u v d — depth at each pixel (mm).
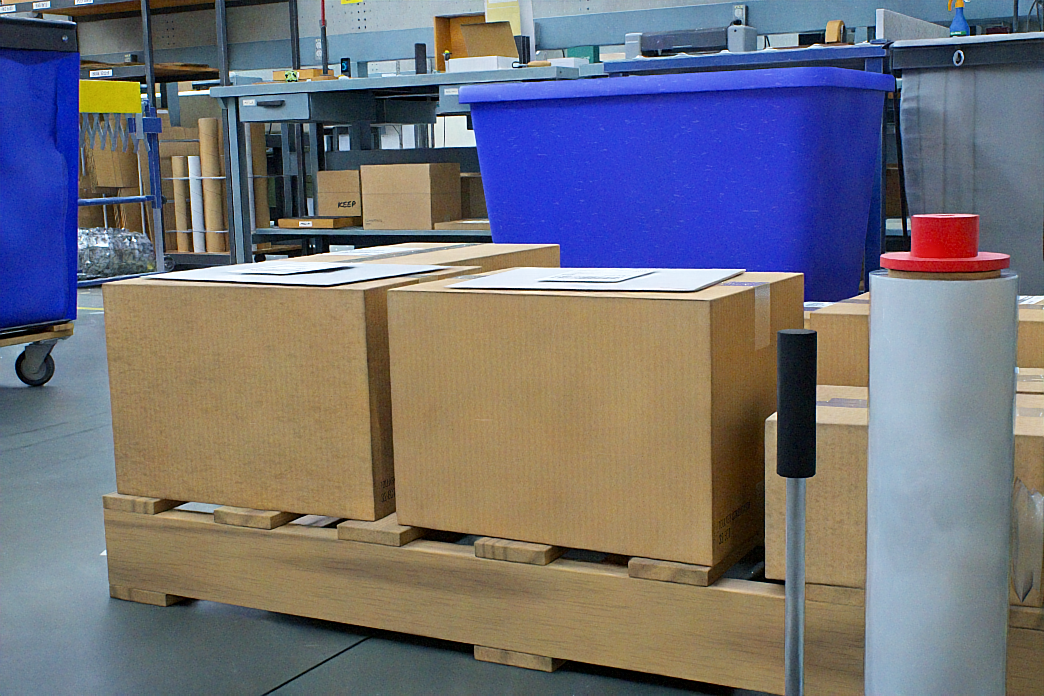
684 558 1421
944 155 2761
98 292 6046
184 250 6754
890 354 1067
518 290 1510
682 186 2486
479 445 1529
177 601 1778
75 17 7564
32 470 2569
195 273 1786
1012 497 1082
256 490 1686
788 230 2411
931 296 1037
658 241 2536
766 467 1348
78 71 3461
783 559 1354
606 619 1460
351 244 6876
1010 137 2708
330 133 10200
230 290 1660
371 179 6053
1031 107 2677
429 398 1553
